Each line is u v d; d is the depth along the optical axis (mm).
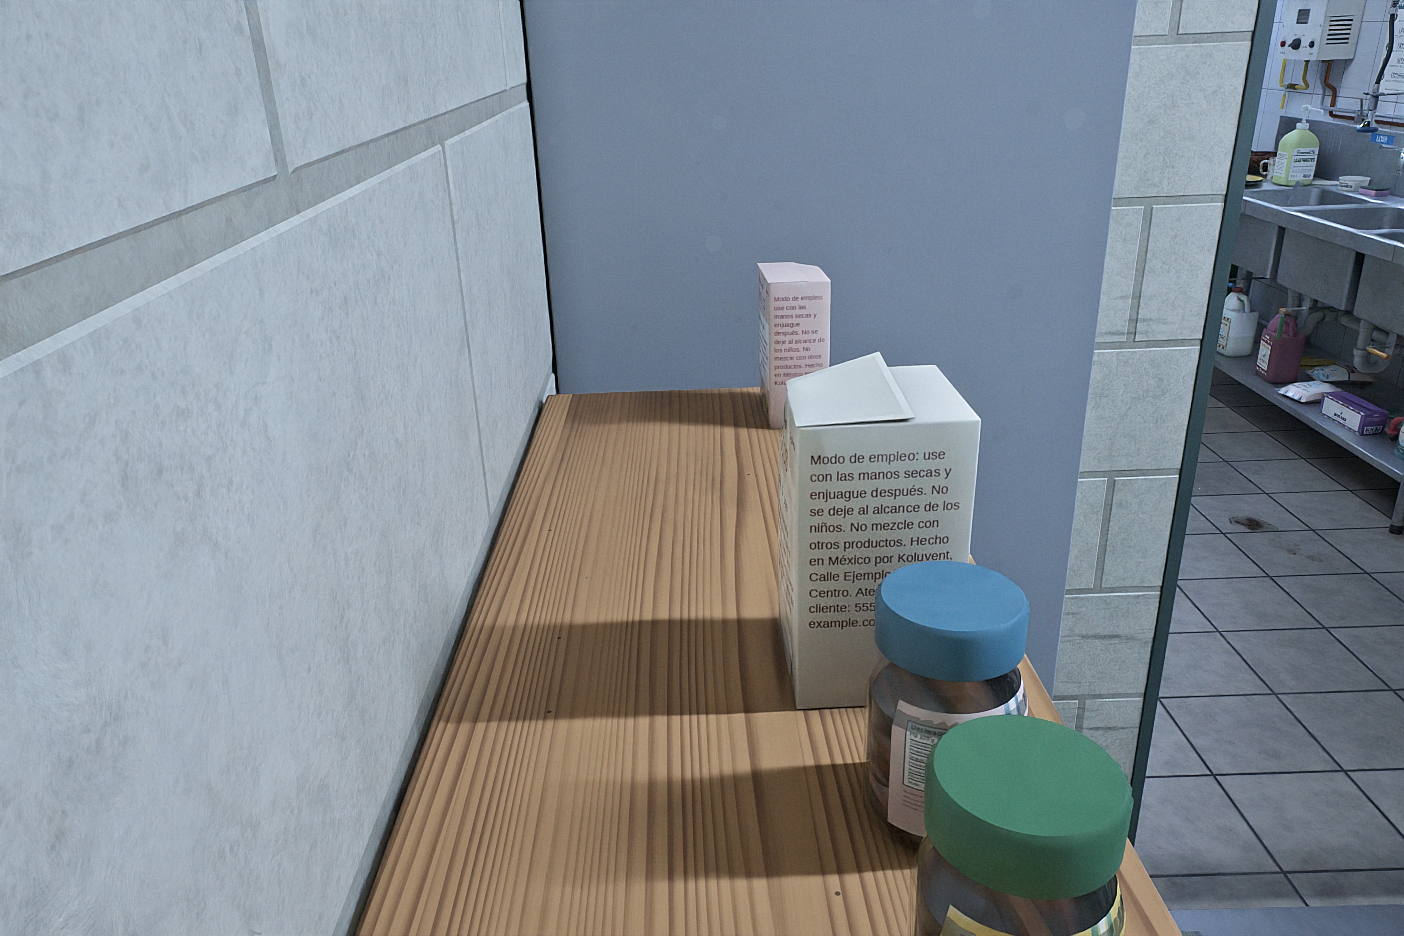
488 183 572
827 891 314
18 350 170
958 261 786
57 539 176
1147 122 1370
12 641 164
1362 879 2135
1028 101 742
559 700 407
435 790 361
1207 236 1430
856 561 371
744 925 303
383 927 307
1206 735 2564
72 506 181
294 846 271
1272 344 4270
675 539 531
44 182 177
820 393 379
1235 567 3324
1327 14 4456
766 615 460
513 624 460
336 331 317
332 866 298
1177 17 1322
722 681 415
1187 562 3363
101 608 188
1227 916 2053
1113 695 1725
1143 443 1548
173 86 222
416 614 395
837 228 774
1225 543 3474
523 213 691
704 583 488
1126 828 230
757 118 742
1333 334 4732
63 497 178
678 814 346
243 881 241
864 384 380
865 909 307
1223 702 2684
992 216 773
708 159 753
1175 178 1398
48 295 179
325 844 293
